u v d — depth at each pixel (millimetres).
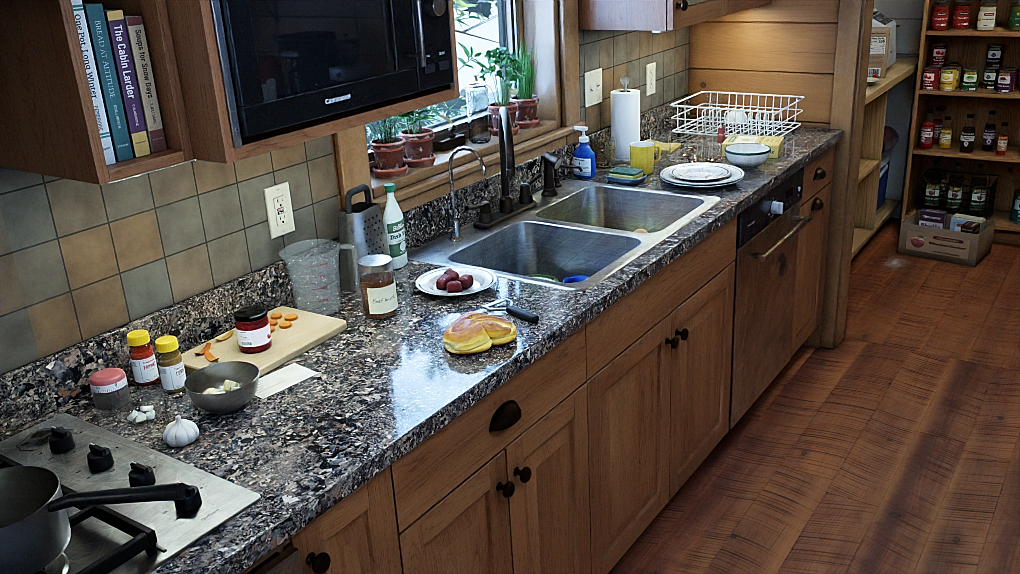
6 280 1588
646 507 2565
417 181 2478
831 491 2891
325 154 2164
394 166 2420
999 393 3412
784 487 2924
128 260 1778
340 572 1509
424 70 1784
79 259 1693
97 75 1376
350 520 1503
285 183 2070
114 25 1378
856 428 3233
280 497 1393
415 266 2319
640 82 3440
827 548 2635
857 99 3455
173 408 1676
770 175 2951
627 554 2655
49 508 1176
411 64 1752
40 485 1270
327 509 1417
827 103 3521
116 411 1676
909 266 4651
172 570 1243
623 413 2327
